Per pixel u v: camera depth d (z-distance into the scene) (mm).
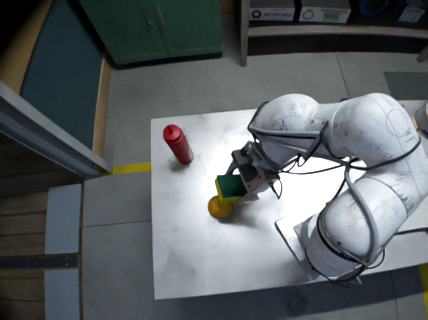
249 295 1382
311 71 1774
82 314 1339
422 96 1746
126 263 1415
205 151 805
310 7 1448
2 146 1600
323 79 1758
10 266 1384
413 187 272
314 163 800
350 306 1370
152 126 826
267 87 1731
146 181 1544
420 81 1783
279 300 1377
